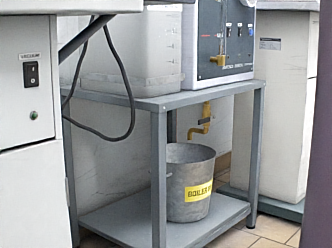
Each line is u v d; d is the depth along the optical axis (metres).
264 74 1.702
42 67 0.574
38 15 0.554
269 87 1.699
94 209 1.616
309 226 0.512
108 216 1.515
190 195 1.432
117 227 1.432
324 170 0.485
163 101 1.098
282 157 1.719
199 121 1.305
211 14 1.265
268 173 1.778
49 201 0.617
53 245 0.635
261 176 1.804
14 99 0.547
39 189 0.600
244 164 1.851
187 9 1.215
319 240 0.505
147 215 1.528
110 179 1.661
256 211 1.654
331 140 0.473
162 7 1.118
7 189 0.556
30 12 0.497
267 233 1.616
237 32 1.401
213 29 1.285
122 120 1.662
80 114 1.489
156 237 1.174
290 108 1.654
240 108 1.810
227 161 2.355
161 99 1.127
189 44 1.236
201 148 1.595
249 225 1.656
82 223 1.467
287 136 1.686
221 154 2.309
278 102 1.685
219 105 2.211
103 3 0.580
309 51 1.566
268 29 1.649
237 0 1.371
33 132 0.579
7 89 0.536
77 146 1.501
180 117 1.959
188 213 1.456
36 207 0.600
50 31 0.575
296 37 1.577
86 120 1.515
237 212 1.555
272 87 1.690
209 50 1.286
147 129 1.789
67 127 1.382
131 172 1.752
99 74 1.227
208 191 1.481
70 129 1.394
